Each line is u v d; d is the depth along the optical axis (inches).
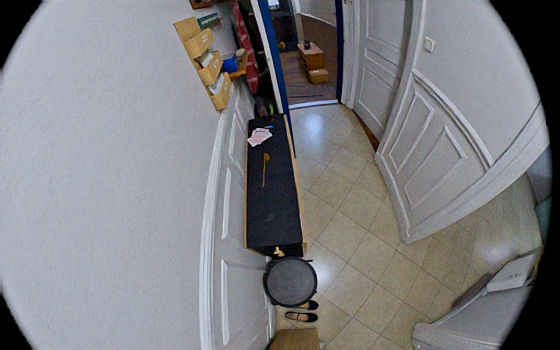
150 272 9.74
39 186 3.01
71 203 4.96
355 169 61.94
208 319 13.59
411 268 38.44
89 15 3.22
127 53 8.31
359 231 50.34
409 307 31.93
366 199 55.05
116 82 7.96
